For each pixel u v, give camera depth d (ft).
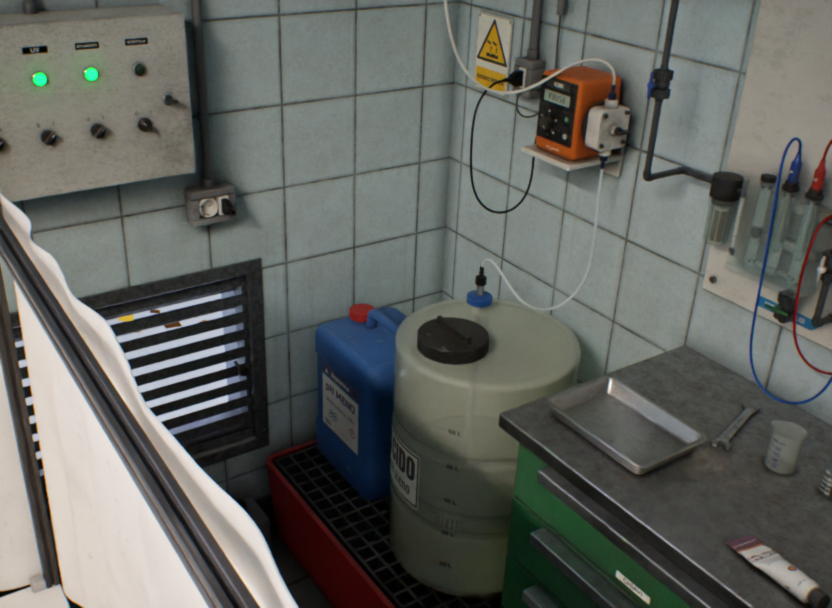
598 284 6.782
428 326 6.230
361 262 7.920
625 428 5.254
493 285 7.895
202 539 1.864
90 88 5.616
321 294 7.816
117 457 2.966
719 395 5.625
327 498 7.601
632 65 6.023
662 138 5.953
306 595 7.755
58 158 5.679
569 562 5.183
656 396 5.591
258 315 7.521
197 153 6.651
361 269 7.952
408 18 7.189
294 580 7.907
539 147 6.280
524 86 6.752
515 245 7.509
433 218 8.178
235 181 6.916
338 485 7.815
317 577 7.732
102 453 3.037
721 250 5.709
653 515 4.590
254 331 7.563
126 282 6.750
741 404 5.541
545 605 5.505
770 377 5.670
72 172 5.763
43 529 4.382
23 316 3.767
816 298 5.223
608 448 4.992
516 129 7.160
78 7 5.792
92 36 5.499
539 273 7.332
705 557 4.329
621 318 6.661
